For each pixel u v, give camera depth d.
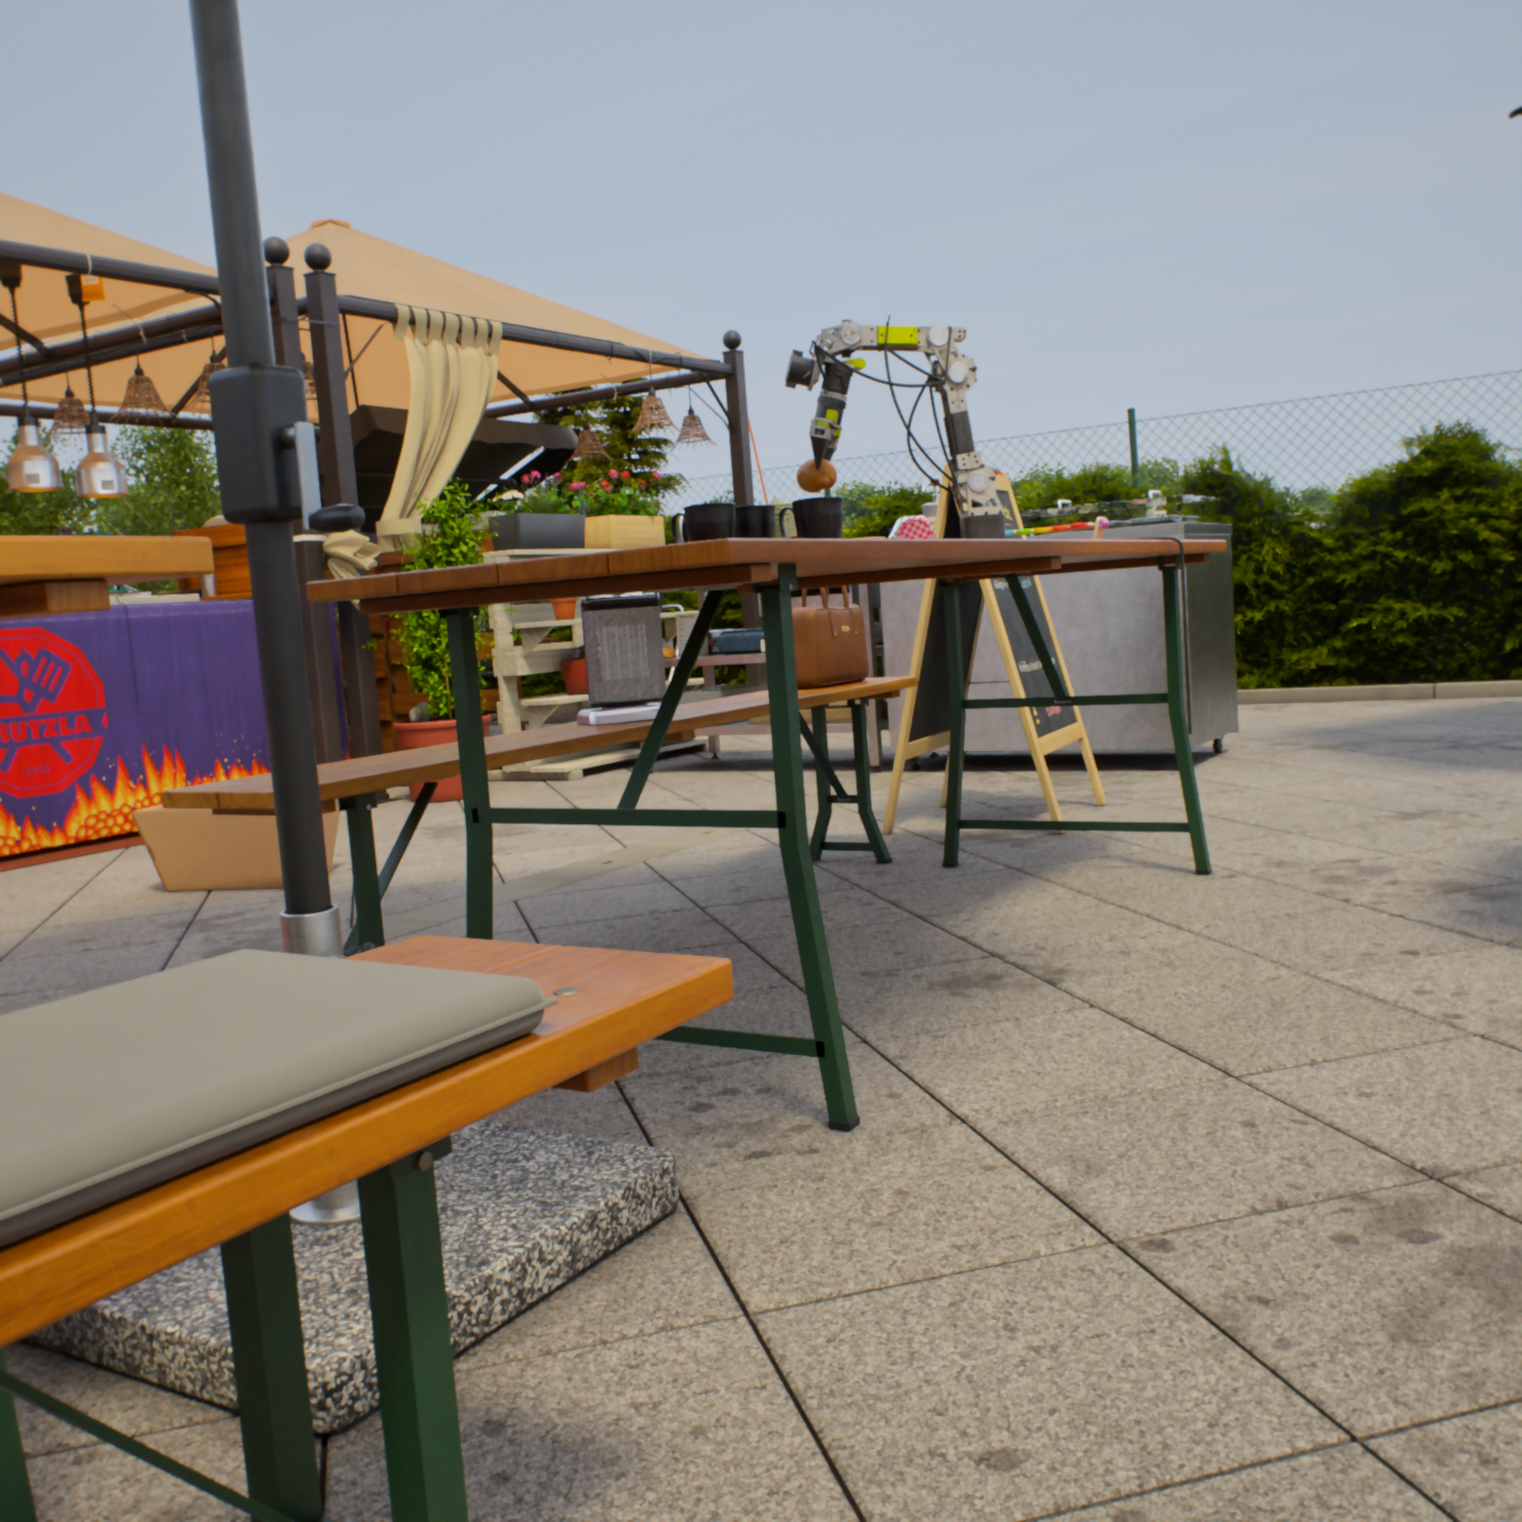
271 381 1.515
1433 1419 1.203
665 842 4.537
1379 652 7.804
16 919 4.013
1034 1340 1.367
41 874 4.825
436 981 0.782
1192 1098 1.972
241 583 6.361
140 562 1.040
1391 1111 1.874
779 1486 1.169
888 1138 1.906
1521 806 4.054
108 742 5.486
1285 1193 1.650
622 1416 1.288
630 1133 1.996
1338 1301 1.399
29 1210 0.544
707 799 5.511
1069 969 2.683
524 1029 0.766
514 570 1.853
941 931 3.061
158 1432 1.328
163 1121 0.594
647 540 7.317
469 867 2.236
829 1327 1.422
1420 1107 1.880
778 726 1.922
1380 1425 1.194
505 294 7.963
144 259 5.548
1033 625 3.406
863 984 2.682
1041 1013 2.419
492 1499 1.179
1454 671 7.632
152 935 3.642
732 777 6.167
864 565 2.277
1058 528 3.435
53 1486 1.245
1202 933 2.880
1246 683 8.221
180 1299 1.433
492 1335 1.454
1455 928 2.770
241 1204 0.609
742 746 7.533
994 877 3.593
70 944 3.604
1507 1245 1.487
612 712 3.045
